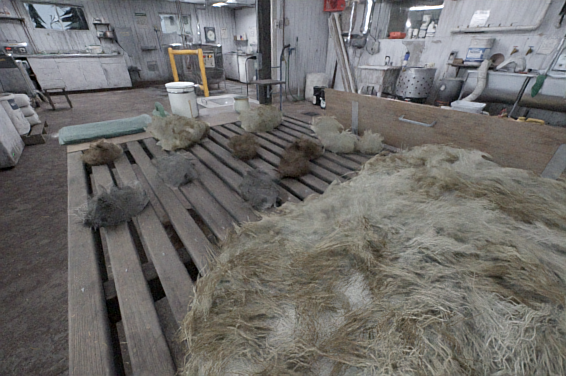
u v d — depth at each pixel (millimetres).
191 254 413
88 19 6098
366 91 5119
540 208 367
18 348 1012
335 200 422
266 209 525
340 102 1351
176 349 1015
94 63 6058
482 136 896
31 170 2426
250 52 7551
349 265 299
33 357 984
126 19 6550
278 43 4851
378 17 4555
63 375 931
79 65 5903
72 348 281
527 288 248
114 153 741
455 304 229
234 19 8270
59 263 1405
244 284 287
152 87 7184
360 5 4766
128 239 440
